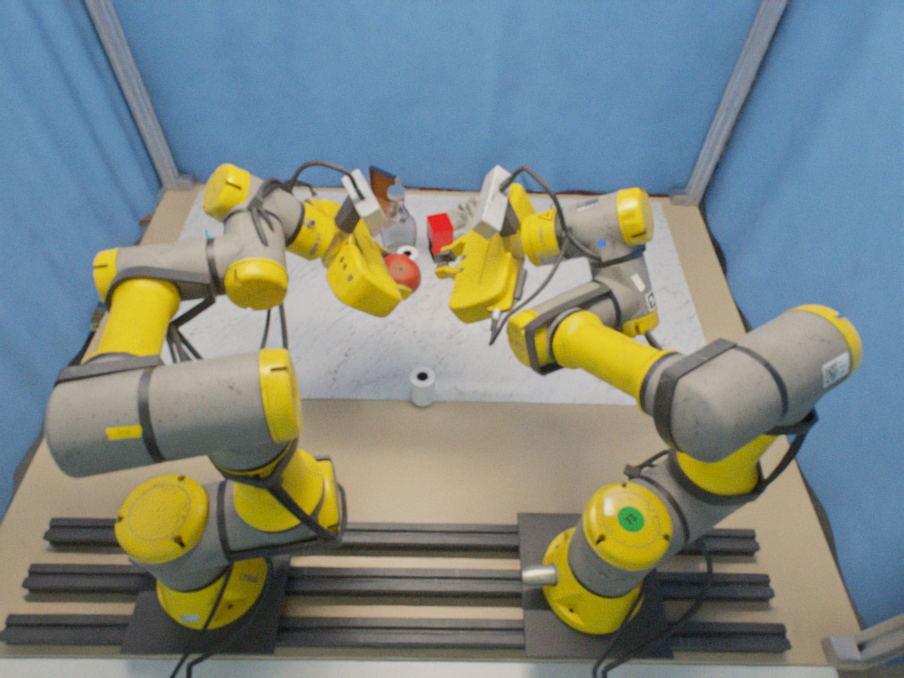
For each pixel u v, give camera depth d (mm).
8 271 865
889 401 760
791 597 816
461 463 924
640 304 674
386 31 1084
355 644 742
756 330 516
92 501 868
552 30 1084
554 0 1045
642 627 752
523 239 702
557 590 738
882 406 771
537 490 901
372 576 787
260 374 451
